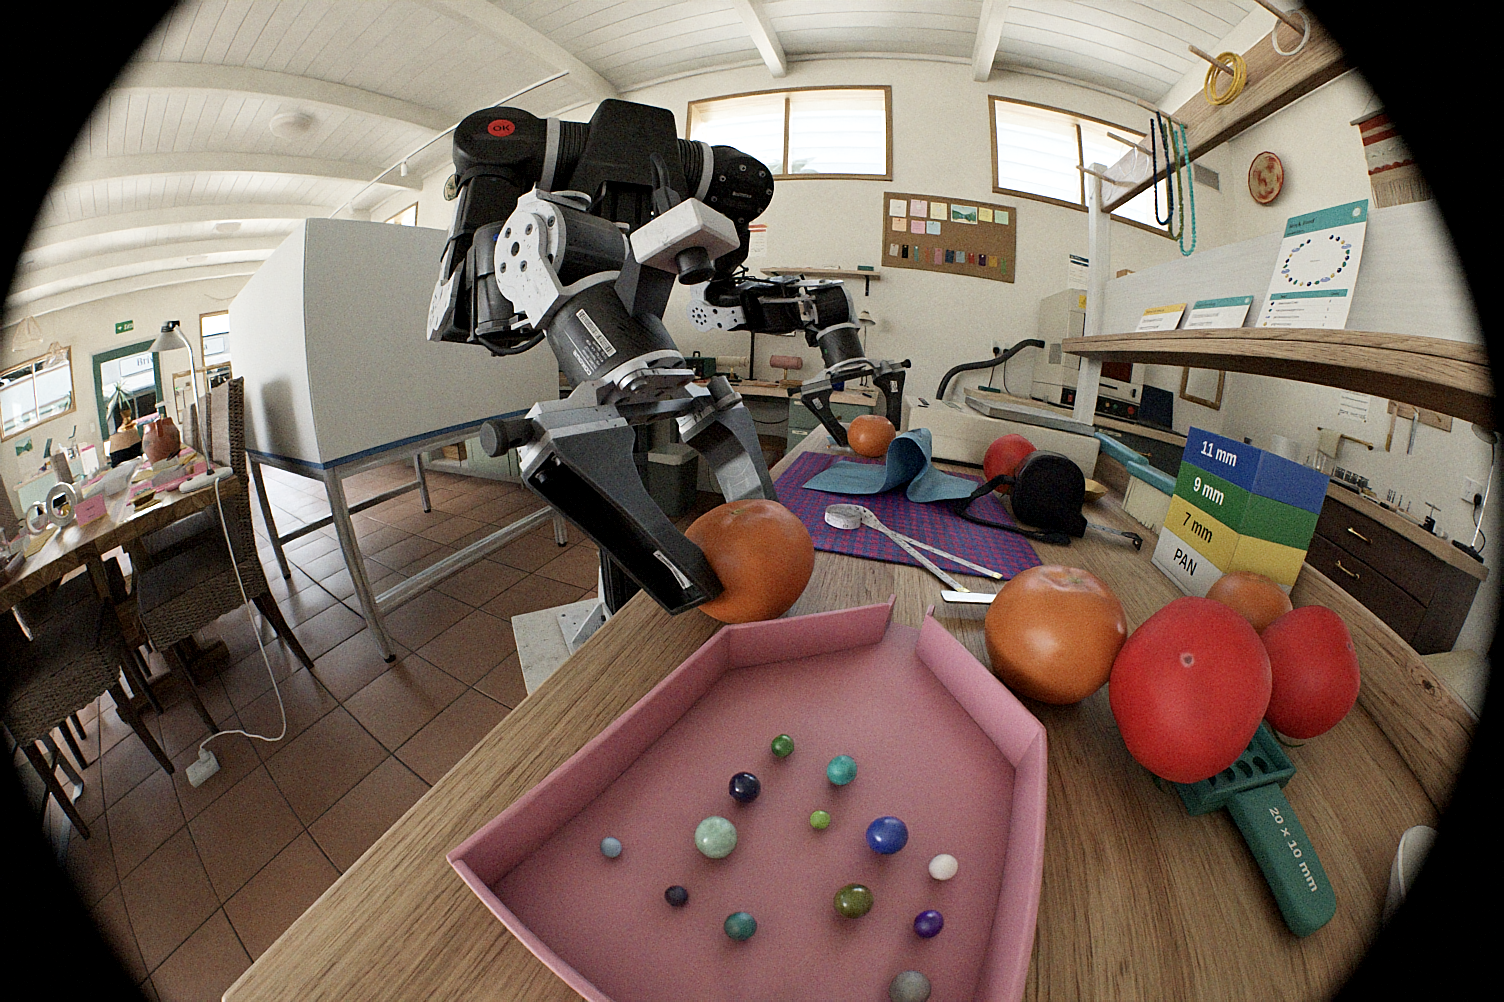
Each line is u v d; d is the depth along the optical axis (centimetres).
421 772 80.2
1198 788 8.0
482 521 230.0
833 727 14.0
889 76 161.3
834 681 16.3
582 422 15.6
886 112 171.6
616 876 8.6
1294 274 12.4
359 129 161.2
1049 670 12.8
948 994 5.4
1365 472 55.8
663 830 10.1
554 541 210.5
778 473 45.1
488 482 299.5
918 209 190.1
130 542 37.8
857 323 54.7
